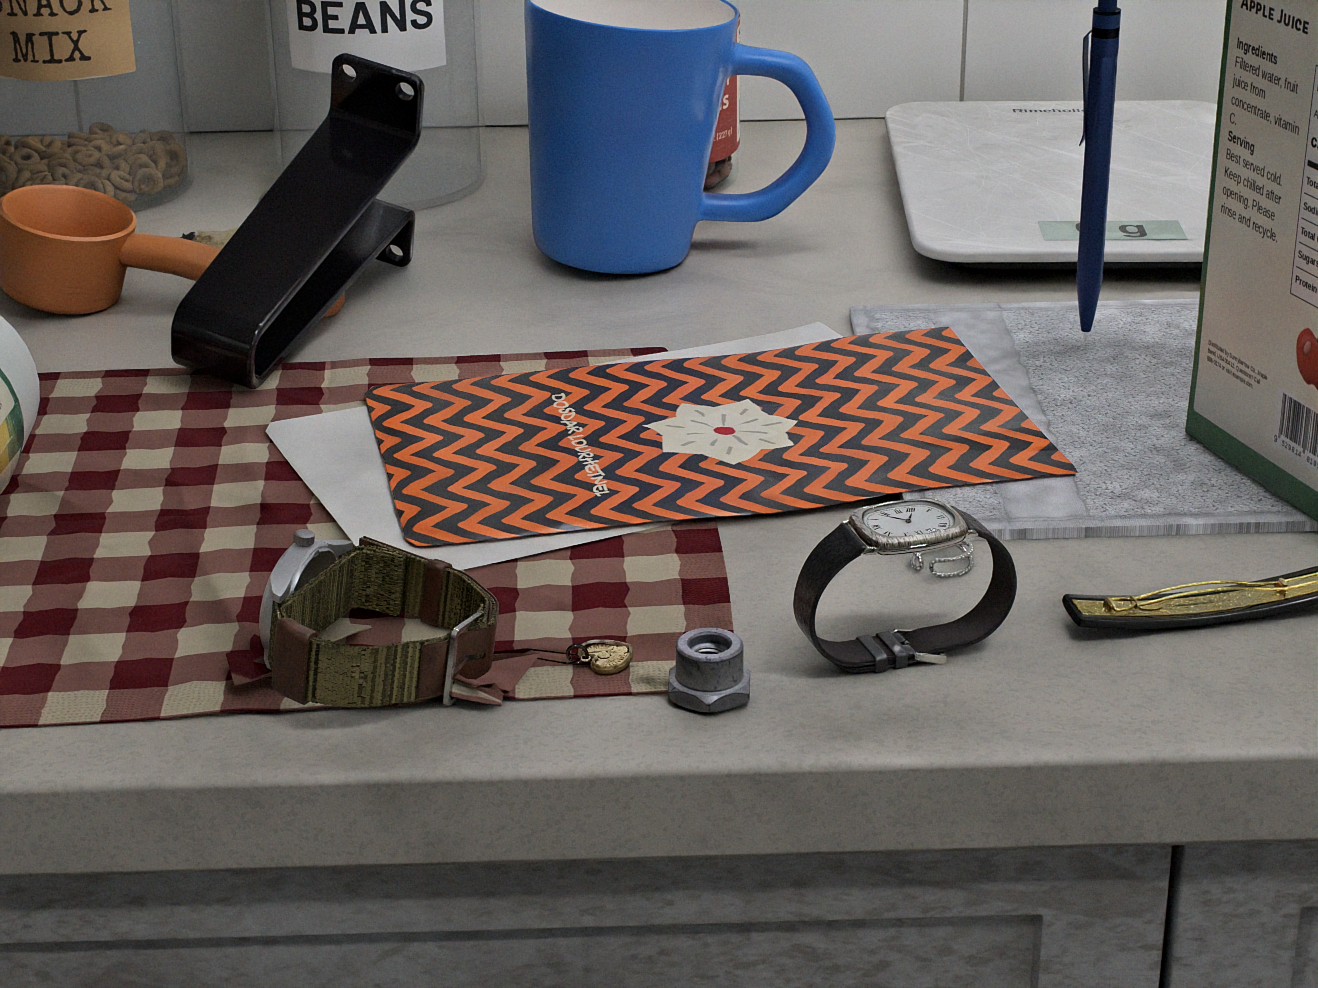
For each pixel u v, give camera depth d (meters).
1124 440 0.860
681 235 1.026
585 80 0.978
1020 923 0.741
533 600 0.763
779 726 0.693
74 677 0.722
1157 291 1.006
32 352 0.959
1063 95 1.230
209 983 0.741
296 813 0.676
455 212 1.108
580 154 0.995
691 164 1.008
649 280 1.024
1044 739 0.685
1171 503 0.813
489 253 1.057
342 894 0.719
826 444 0.859
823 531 0.806
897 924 0.739
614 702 0.706
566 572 0.780
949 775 0.677
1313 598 0.744
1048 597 0.762
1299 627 0.743
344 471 0.846
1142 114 1.173
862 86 1.224
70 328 0.982
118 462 0.861
